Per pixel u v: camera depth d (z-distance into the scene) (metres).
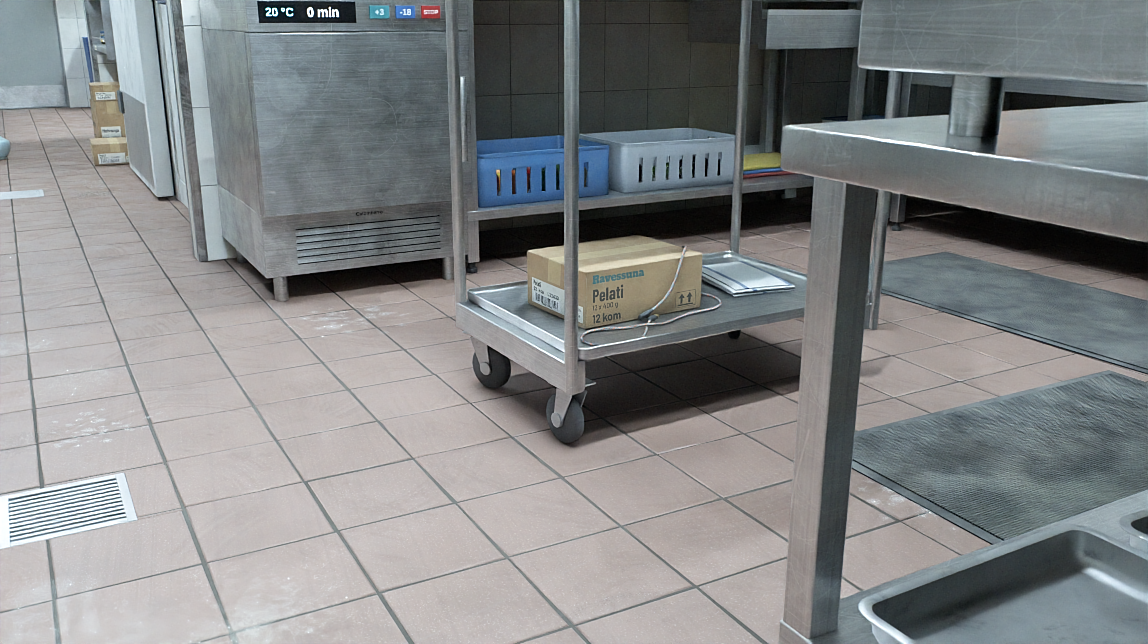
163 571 1.502
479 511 1.681
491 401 2.159
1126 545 1.099
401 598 1.431
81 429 2.013
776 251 3.524
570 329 1.801
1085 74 0.688
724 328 1.992
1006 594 1.075
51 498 1.727
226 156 3.109
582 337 1.916
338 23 2.710
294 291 3.013
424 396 2.186
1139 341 2.535
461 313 2.200
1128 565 1.089
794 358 2.430
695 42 4.088
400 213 2.979
